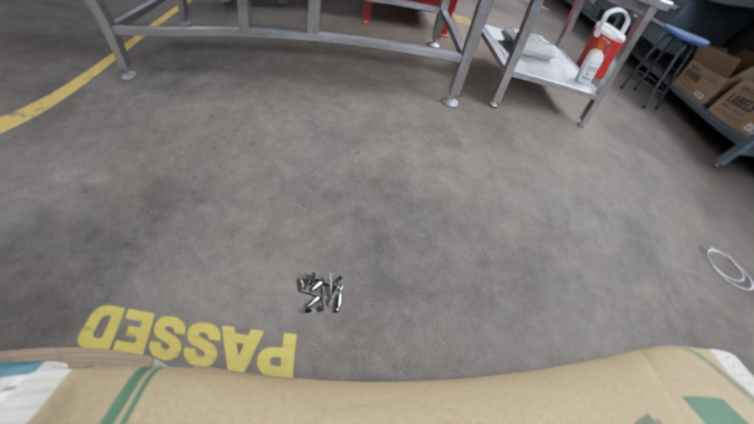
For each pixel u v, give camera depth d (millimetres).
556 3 3887
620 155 1442
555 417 147
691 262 1056
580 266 941
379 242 874
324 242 843
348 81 1356
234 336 643
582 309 841
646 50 2765
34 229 675
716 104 1868
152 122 1006
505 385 171
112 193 793
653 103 2156
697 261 1067
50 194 745
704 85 1957
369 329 718
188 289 684
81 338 551
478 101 1447
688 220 1236
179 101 1102
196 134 1006
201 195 858
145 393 132
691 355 209
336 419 137
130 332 583
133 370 147
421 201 994
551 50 1440
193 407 128
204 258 744
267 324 679
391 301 772
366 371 656
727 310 928
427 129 1231
